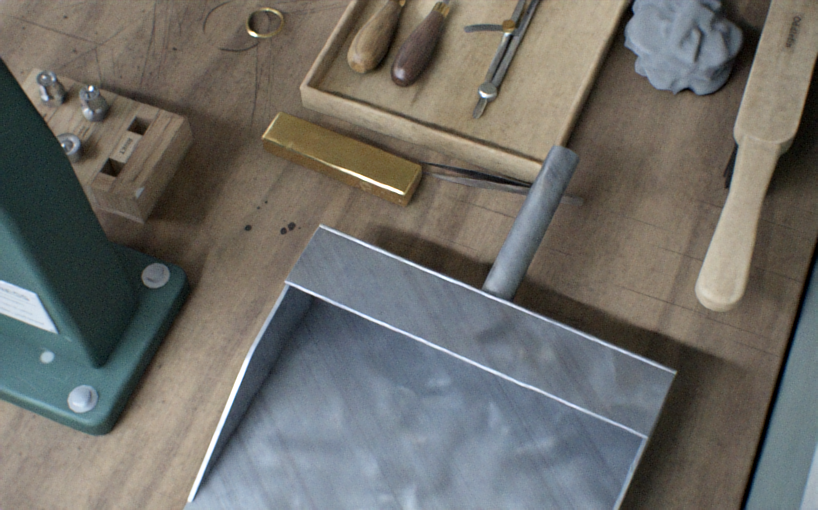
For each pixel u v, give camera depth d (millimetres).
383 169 911
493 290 814
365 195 924
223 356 859
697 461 810
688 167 929
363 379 844
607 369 774
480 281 884
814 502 532
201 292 886
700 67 946
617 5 983
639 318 865
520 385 838
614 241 898
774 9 904
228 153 947
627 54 986
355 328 864
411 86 969
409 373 845
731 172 902
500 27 988
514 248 824
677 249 893
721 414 827
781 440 731
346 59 985
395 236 905
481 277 886
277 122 936
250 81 983
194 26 1014
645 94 965
